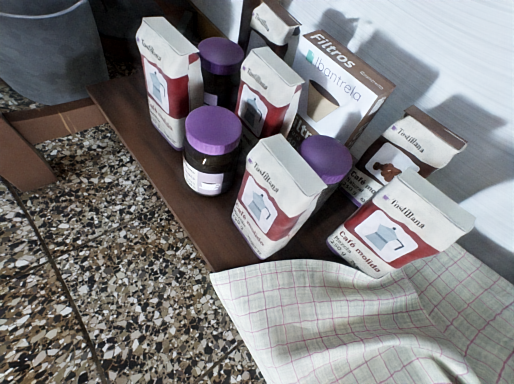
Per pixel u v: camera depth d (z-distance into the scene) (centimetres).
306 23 59.2
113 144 64.4
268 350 33.8
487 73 41.5
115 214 56.0
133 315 47.6
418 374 35.7
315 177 27.2
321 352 32.9
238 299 35.9
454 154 33.2
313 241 42.4
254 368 46.8
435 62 44.8
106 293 48.6
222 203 43.0
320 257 41.3
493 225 49.8
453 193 51.8
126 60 79.7
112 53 78.8
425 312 39.2
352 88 36.4
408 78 48.5
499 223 49.1
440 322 39.5
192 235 39.5
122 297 48.7
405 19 45.4
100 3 74.5
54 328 45.3
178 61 33.3
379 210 31.3
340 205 46.8
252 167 29.2
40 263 49.5
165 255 53.6
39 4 51.3
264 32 43.4
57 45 56.1
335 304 36.9
